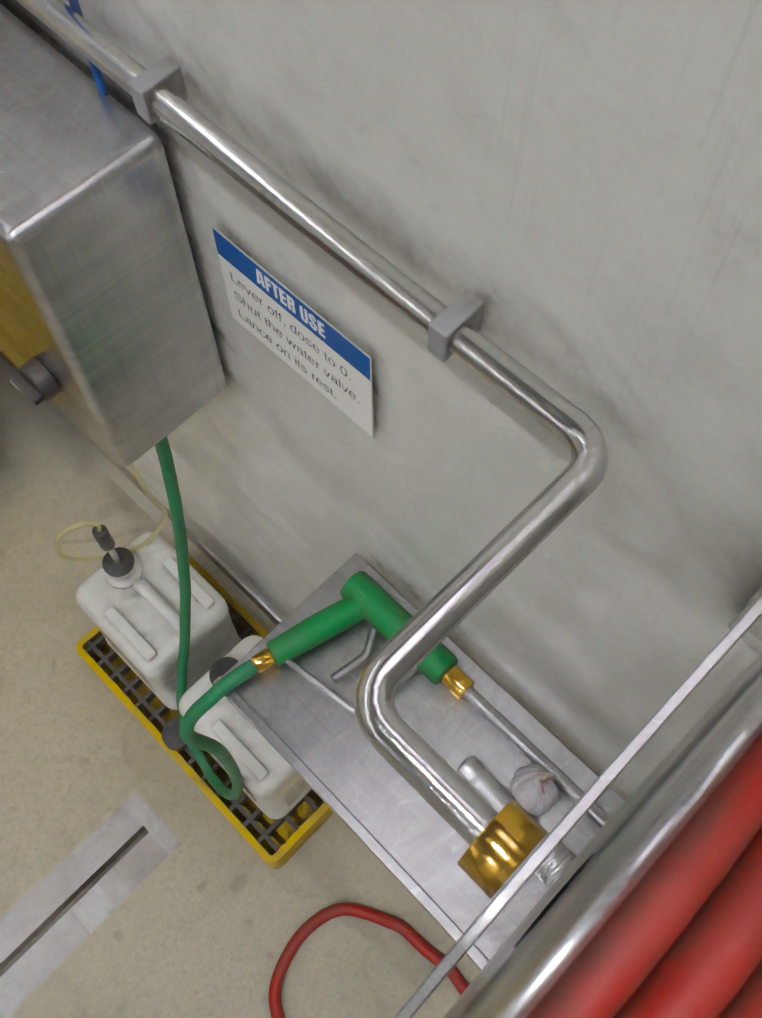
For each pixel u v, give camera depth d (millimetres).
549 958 316
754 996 352
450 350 661
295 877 1960
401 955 1898
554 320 630
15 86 883
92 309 930
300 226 705
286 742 1167
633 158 494
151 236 925
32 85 884
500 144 559
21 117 868
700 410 583
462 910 1085
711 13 415
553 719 1155
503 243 616
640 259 536
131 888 1959
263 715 1181
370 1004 1865
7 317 1030
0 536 2293
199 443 1535
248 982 1884
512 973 370
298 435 1155
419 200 653
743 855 382
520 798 1086
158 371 1067
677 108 456
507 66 517
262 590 1955
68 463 2373
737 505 619
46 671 2151
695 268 512
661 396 601
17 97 878
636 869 321
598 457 612
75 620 2200
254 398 1185
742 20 408
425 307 663
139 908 1943
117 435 1088
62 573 2250
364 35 586
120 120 865
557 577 884
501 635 1095
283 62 667
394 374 854
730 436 579
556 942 318
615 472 696
